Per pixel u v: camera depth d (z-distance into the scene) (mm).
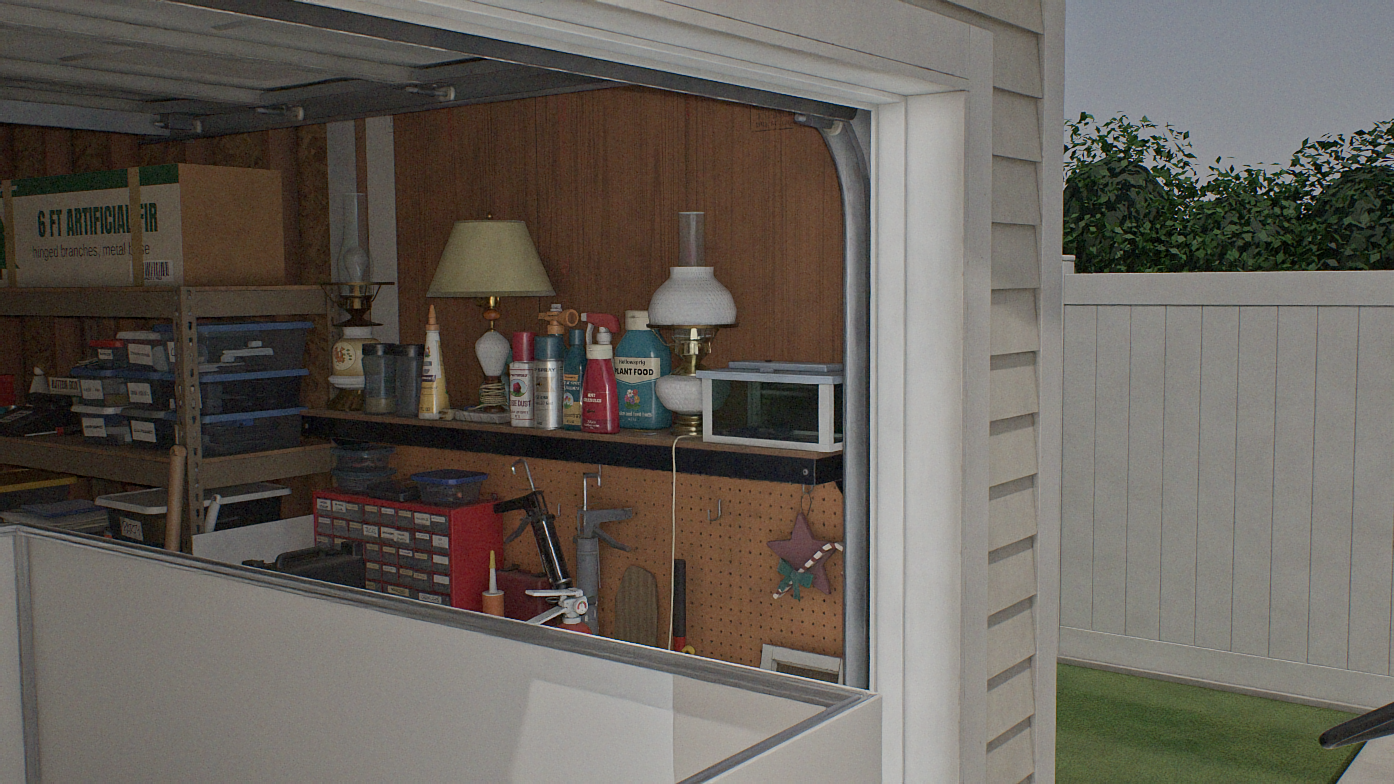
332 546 3098
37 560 2597
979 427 2297
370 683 2016
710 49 1789
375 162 3480
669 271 2925
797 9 1793
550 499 3103
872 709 1466
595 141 3025
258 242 3469
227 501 3544
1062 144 2531
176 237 3302
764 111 2747
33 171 4697
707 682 1630
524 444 2888
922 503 2297
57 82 2806
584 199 3058
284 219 3786
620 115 2976
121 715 2452
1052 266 2519
